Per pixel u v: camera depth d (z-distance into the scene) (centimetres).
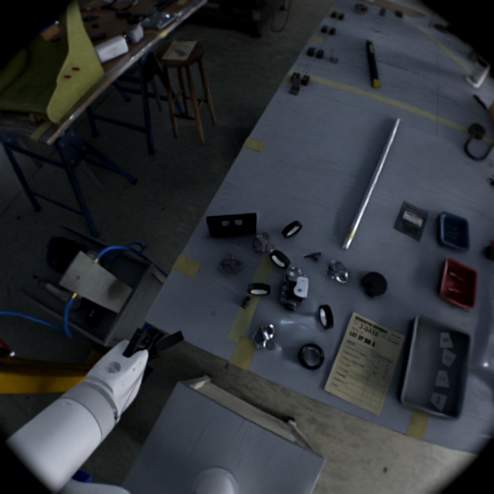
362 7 138.3
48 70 102.3
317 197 83.8
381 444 117.5
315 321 68.4
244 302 69.5
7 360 72.8
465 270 72.8
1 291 148.0
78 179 181.4
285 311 69.5
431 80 111.6
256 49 245.5
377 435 119.2
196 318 68.8
